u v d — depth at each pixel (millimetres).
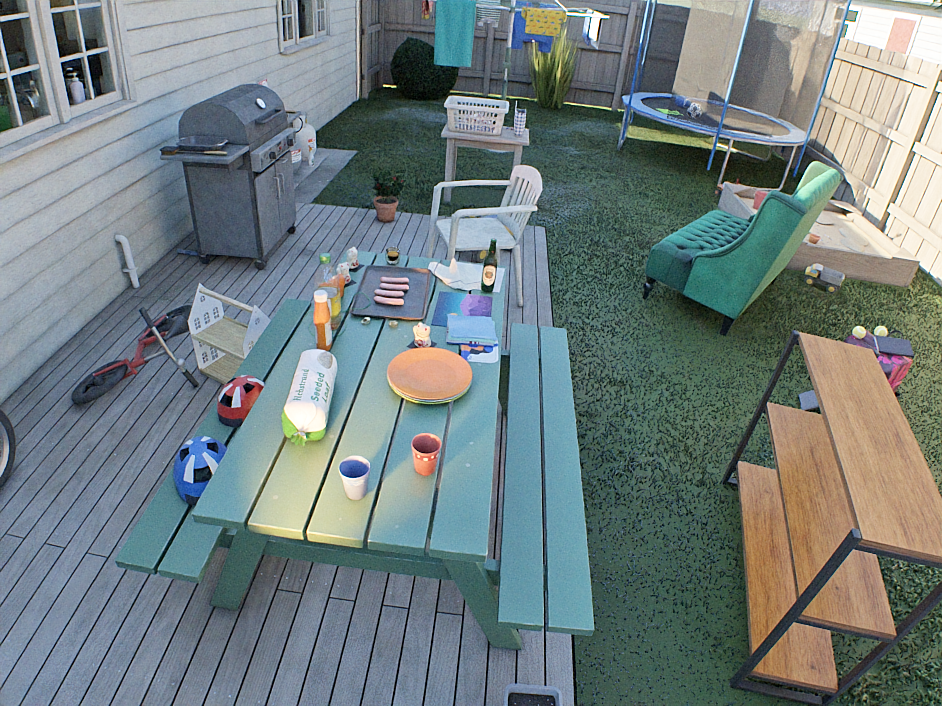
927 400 3154
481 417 1685
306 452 1511
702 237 3750
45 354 2816
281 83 5541
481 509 1402
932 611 1967
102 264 3230
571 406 2212
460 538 1326
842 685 1577
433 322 2087
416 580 2008
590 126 8211
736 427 2837
